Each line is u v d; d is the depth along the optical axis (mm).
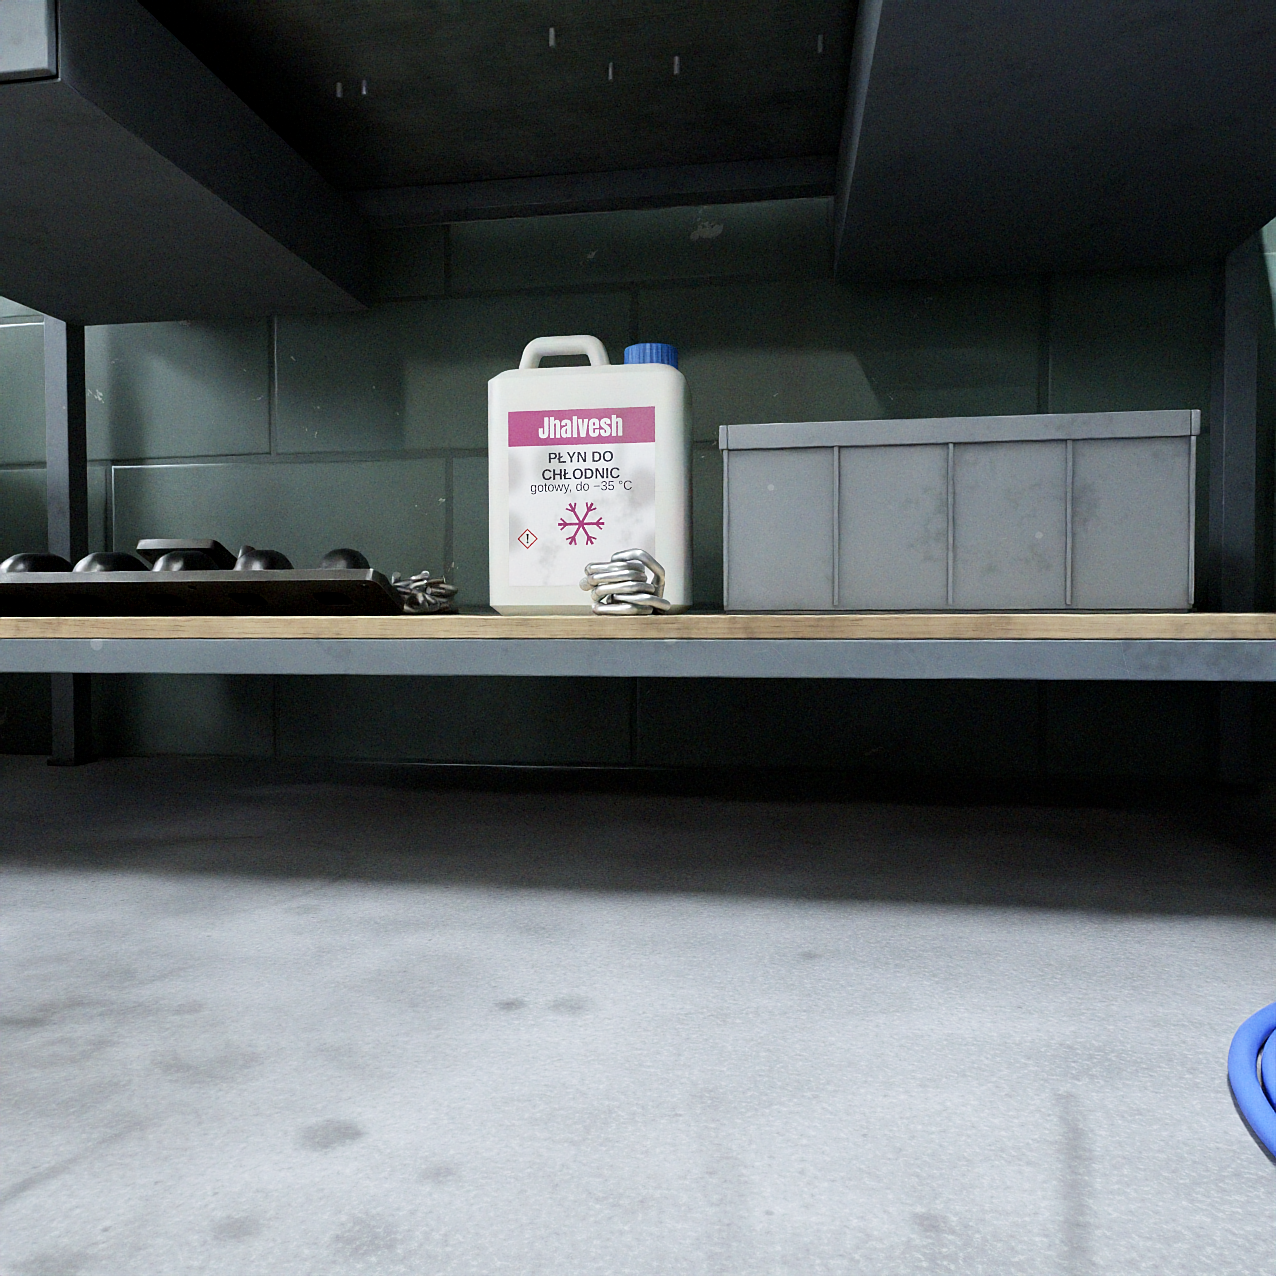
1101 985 591
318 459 1482
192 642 772
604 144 1235
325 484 1480
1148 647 660
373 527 1470
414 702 1466
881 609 803
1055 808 1119
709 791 1233
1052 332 1309
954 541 792
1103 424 768
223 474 1506
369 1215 368
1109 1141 418
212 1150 413
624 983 597
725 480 816
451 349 1443
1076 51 751
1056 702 1321
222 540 1509
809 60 1049
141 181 971
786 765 1380
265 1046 512
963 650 679
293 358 1483
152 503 1526
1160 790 1228
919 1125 431
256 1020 545
